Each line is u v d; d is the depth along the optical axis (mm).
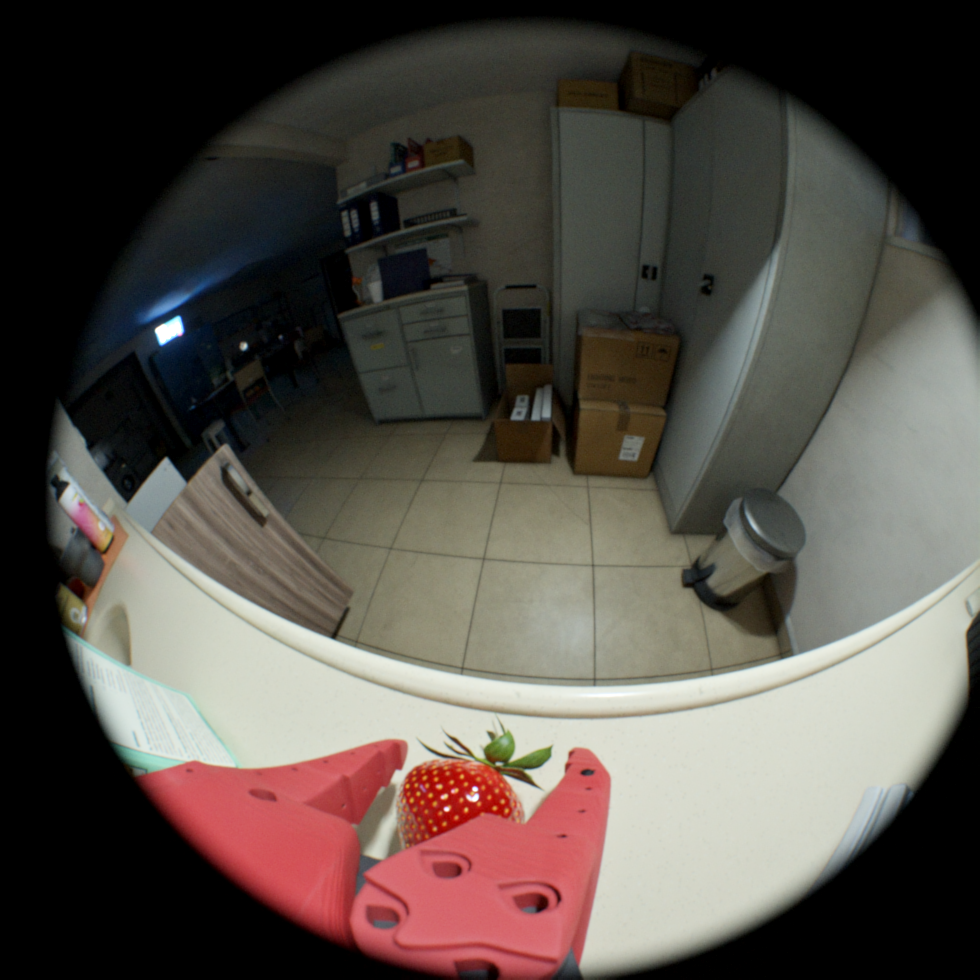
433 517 1300
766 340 510
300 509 1361
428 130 634
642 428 1210
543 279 1510
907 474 281
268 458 1803
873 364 345
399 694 94
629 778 68
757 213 319
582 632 915
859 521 469
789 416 656
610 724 86
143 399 1666
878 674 57
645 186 721
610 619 941
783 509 683
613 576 1063
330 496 1427
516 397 1688
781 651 726
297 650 100
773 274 375
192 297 1420
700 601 951
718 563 835
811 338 451
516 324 1724
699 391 903
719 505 1013
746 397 653
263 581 496
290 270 3341
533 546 1177
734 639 818
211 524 348
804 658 84
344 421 2067
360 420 2042
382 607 979
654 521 1241
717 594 870
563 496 1369
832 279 297
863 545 444
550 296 1599
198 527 314
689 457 1020
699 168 427
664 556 1109
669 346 984
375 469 1574
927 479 210
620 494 1367
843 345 414
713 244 575
